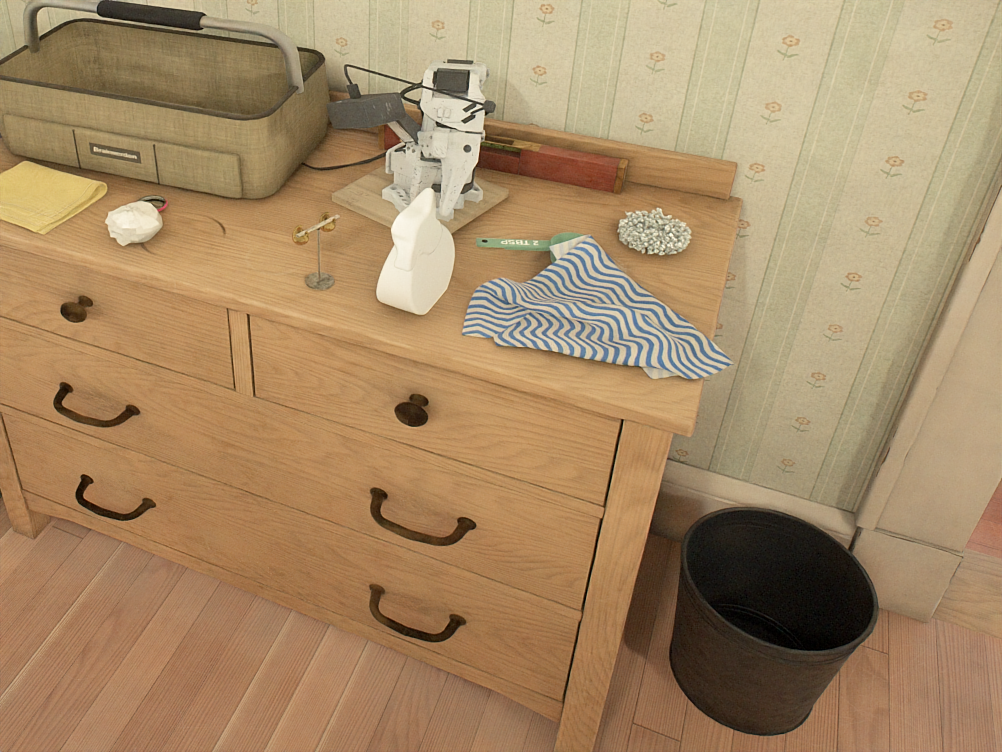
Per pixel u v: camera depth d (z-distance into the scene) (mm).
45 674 1411
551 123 1315
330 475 1193
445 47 1324
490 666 1254
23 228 1204
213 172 1213
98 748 1318
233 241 1168
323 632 1458
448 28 1308
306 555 1303
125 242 1158
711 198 1224
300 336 1088
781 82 1158
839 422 1362
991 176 1112
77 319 1195
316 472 1201
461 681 1387
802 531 1339
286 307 1057
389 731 1329
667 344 965
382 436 1117
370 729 1332
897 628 1441
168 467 1334
